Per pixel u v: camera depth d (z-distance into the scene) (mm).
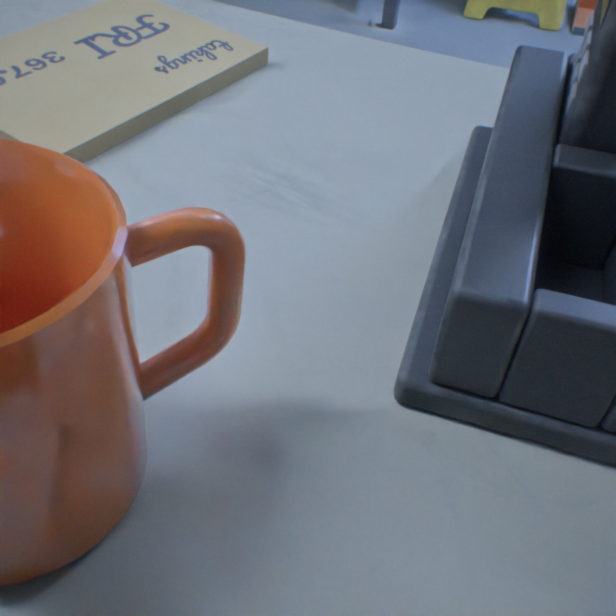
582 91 276
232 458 239
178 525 221
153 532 219
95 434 182
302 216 337
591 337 215
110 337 169
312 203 345
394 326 288
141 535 218
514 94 311
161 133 379
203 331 226
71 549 203
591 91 273
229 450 241
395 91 430
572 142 287
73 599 204
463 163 355
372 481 236
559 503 236
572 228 290
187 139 377
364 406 258
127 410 194
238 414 252
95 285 156
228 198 343
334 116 404
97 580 208
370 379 268
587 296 288
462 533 226
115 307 168
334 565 215
